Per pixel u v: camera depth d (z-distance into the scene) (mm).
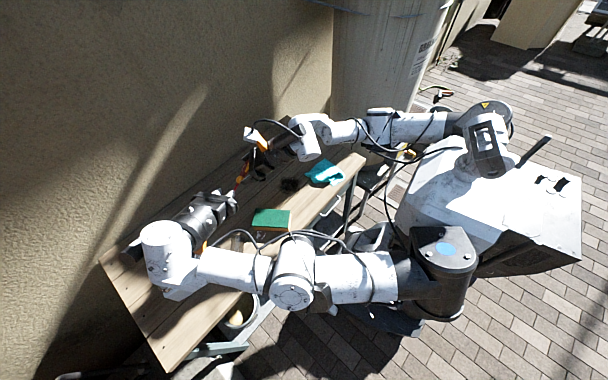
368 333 1465
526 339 1401
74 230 800
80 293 949
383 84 1026
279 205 999
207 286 833
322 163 1100
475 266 366
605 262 1609
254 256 453
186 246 458
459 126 592
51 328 934
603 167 2029
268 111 1208
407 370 1355
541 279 1575
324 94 1519
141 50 674
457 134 610
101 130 705
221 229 953
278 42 1023
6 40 492
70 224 780
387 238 947
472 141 408
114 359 1346
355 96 1119
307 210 977
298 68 1205
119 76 668
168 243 404
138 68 691
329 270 421
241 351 1454
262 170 712
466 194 470
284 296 392
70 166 694
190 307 798
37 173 646
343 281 408
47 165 653
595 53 2903
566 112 2422
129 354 1431
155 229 420
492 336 1423
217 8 766
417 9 794
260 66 1019
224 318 1265
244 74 979
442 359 1373
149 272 435
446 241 413
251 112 1123
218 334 1511
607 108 2418
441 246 405
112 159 771
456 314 428
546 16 2787
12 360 883
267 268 434
